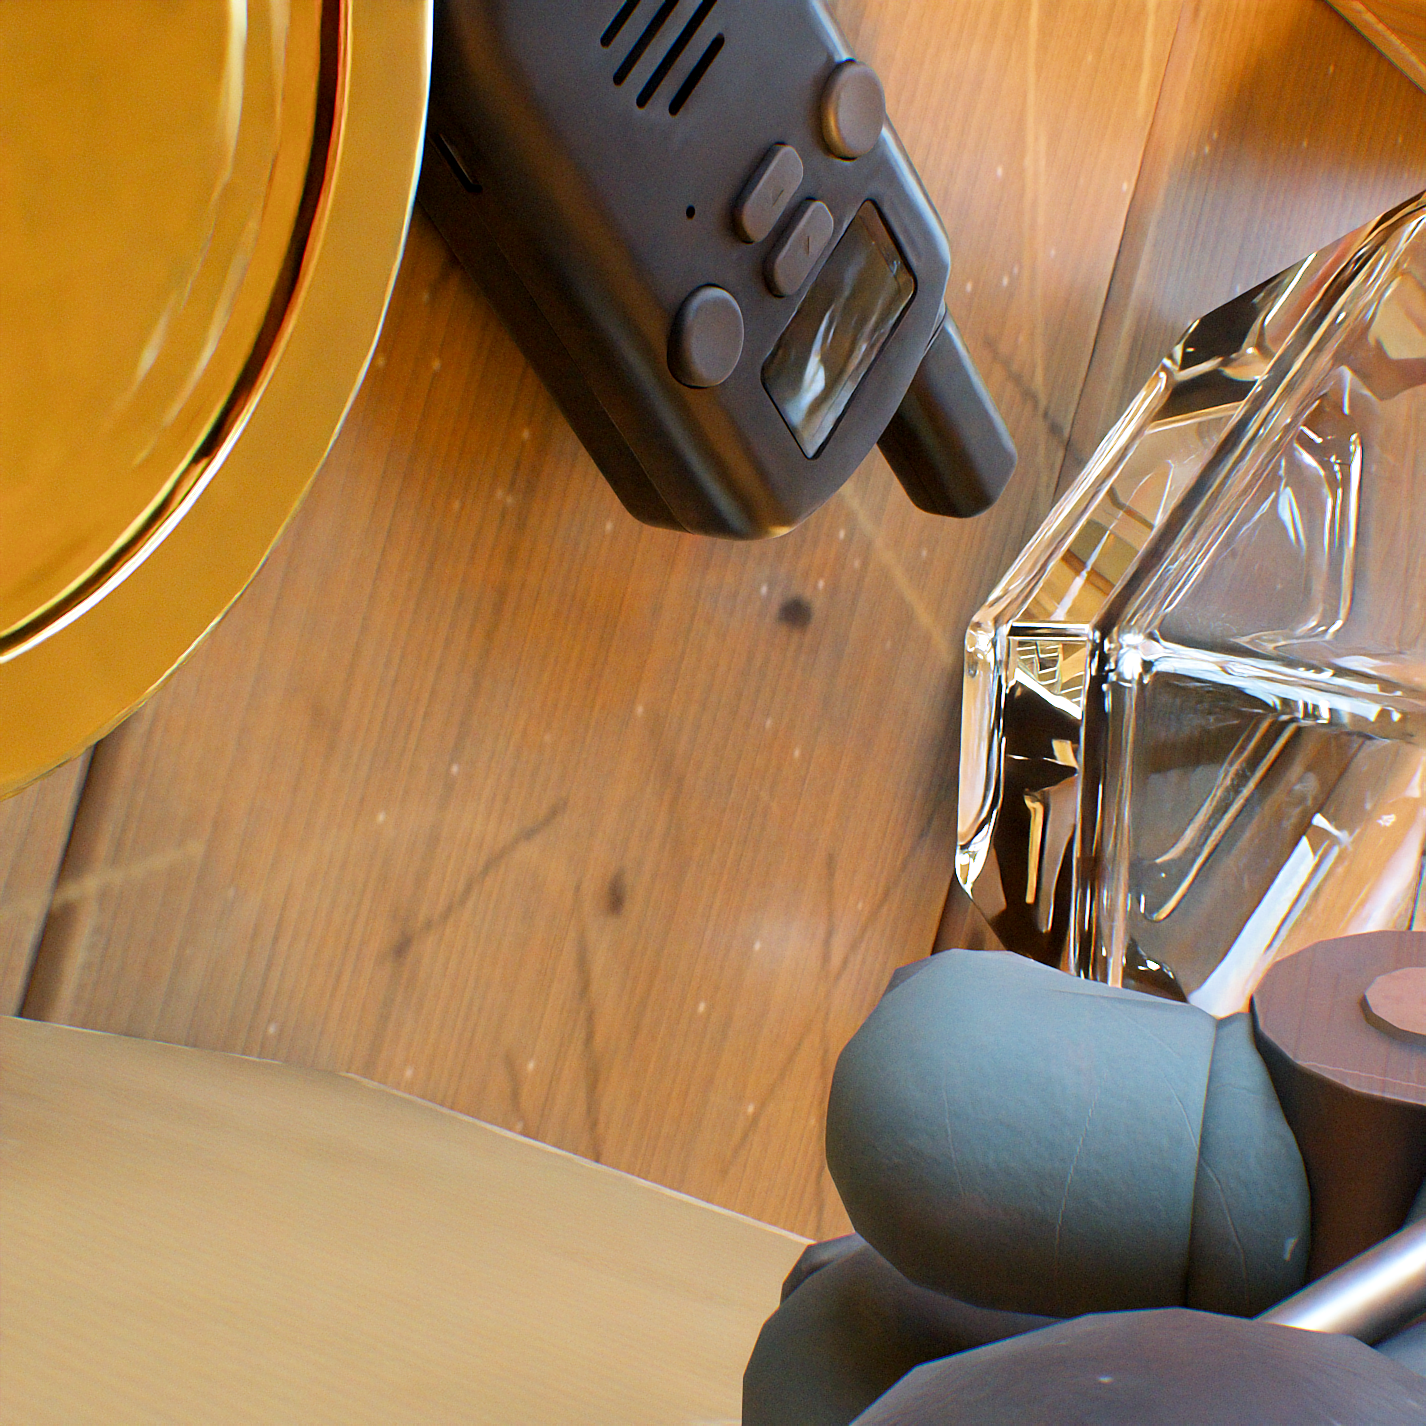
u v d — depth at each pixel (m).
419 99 0.195
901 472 0.370
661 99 0.306
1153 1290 0.139
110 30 0.175
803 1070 0.410
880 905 0.418
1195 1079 0.139
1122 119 0.431
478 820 0.348
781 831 0.396
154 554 0.184
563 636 0.354
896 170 0.338
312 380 0.192
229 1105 0.277
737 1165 0.402
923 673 0.416
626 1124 0.381
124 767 0.304
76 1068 0.271
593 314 0.309
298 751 0.323
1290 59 0.466
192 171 0.182
